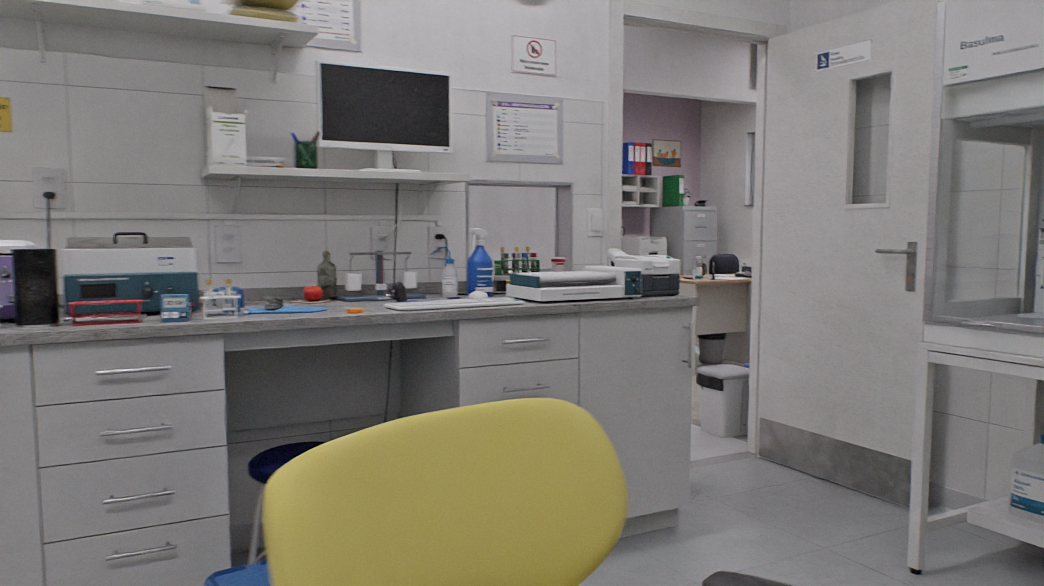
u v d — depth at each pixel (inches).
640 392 111.72
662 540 114.67
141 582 83.03
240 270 108.32
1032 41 87.63
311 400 112.43
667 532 117.70
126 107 100.28
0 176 94.63
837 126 136.03
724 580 39.31
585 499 38.79
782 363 149.55
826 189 138.68
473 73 122.11
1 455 76.24
